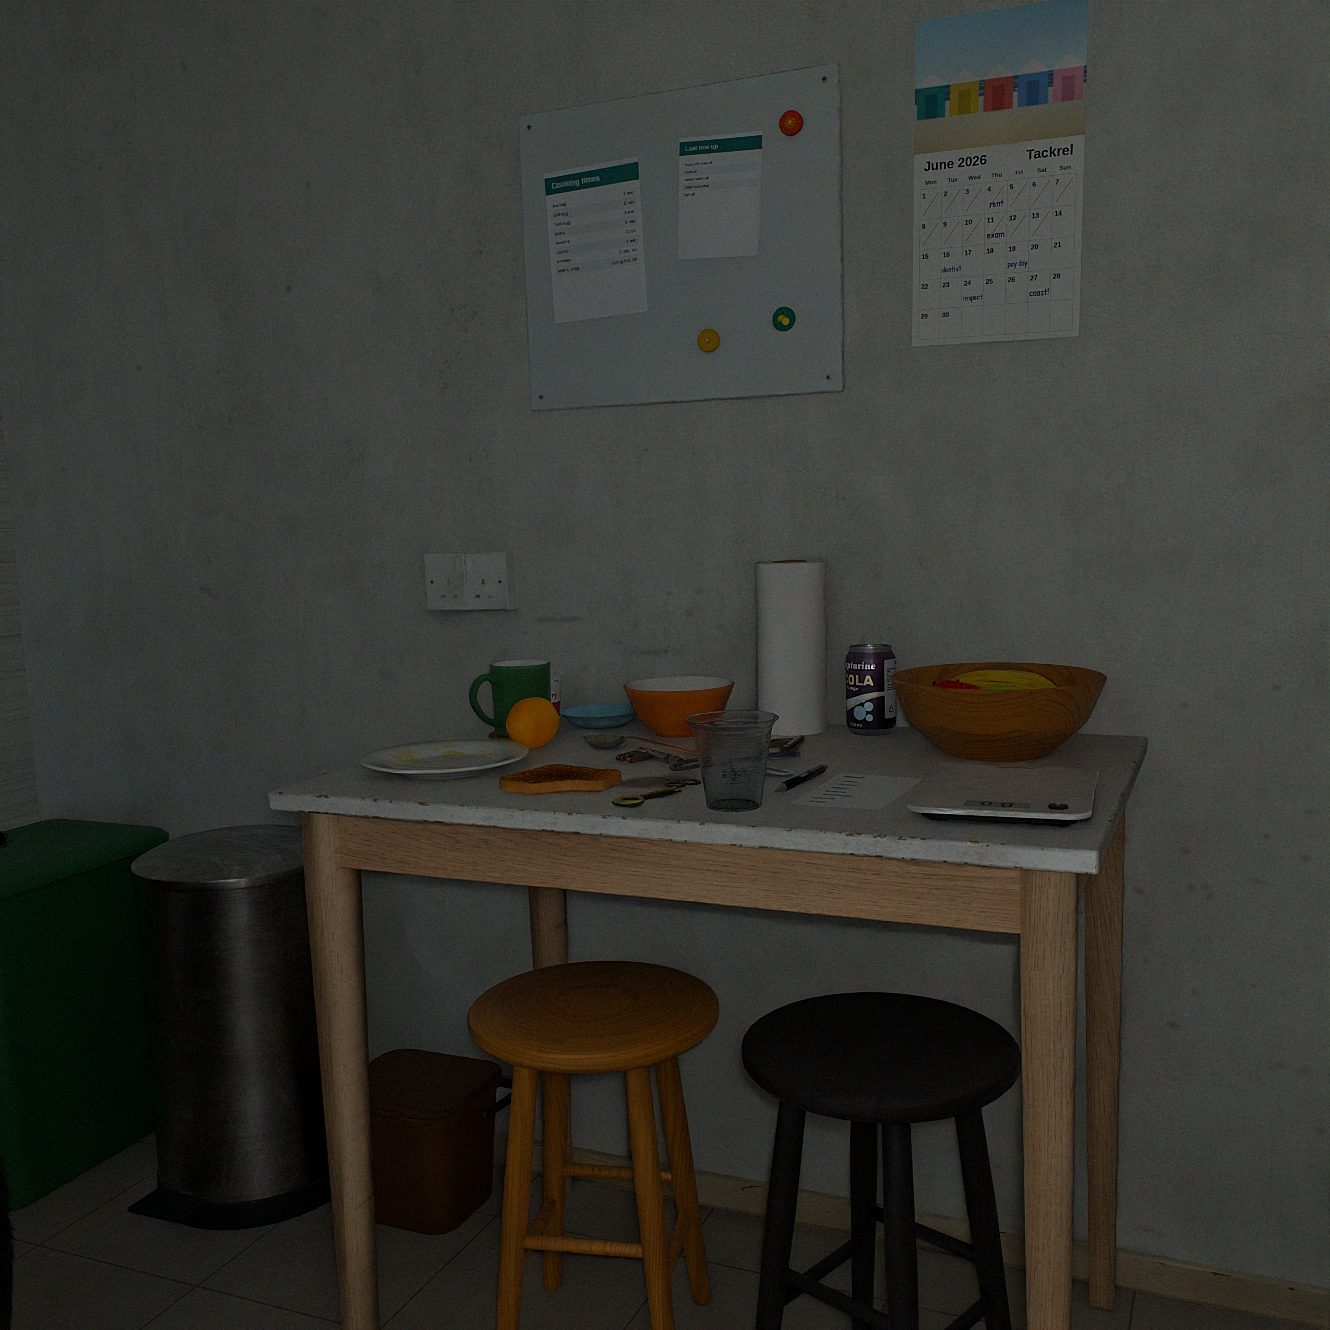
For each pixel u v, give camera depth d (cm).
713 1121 201.2
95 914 217.4
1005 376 170.5
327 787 151.4
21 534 242.7
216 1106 197.8
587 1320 174.8
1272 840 164.9
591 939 205.7
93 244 227.4
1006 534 173.0
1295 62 153.5
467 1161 198.7
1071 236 165.0
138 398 227.8
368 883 221.4
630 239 187.2
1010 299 168.8
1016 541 172.6
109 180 224.3
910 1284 140.0
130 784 239.9
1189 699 166.6
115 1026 222.6
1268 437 159.4
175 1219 192.2
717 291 183.3
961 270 170.8
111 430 231.1
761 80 177.2
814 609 173.3
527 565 201.8
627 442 192.7
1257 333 158.5
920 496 176.8
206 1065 197.0
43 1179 210.9
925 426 175.4
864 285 176.2
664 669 194.9
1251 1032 168.8
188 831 235.8
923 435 175.6
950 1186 187.4
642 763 159.6
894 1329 140.4
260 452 219.0
